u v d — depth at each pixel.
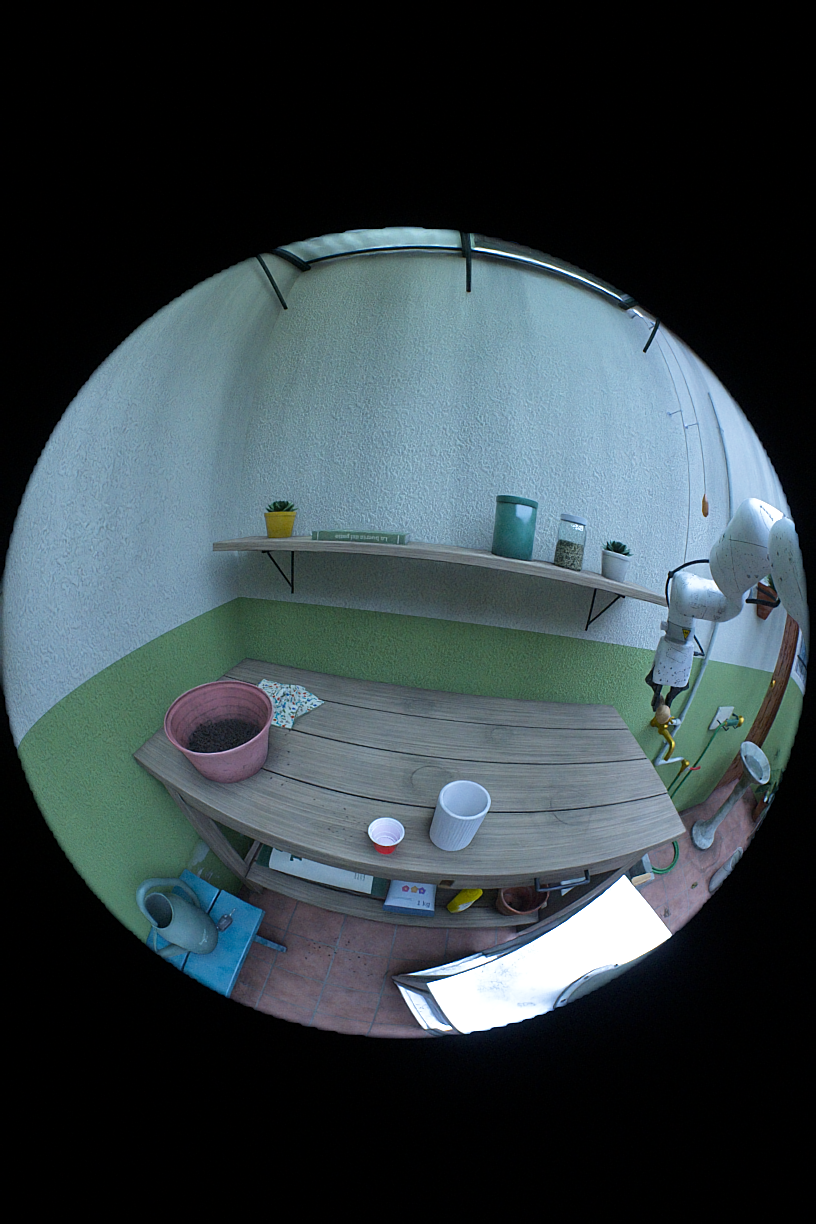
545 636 0.739
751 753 0.553
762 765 0.400
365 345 0.510
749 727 0.689
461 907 0.604
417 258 0.292
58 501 0.150
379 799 0.460
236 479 0.677
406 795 0.472
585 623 0.708
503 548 0.561
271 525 0.616
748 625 0.554
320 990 0.329
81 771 0.228
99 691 0.323
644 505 0.558
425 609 0.762
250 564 0.784
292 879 0.695
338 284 0.384
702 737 0.766
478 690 0.822
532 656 0.764
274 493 0.701
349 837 0.374
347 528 0.715
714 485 0.440
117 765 0.342
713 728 0.723
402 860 0.343
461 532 0.682
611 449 0.524
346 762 0.536
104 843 0.209
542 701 0.787
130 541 0.374
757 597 0.493
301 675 0.825
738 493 0.396
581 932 0.168
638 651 0.705
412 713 0.711
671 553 0.582
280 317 0.454
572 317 0.342
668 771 0.852
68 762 0.197
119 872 0.203
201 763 0.376
